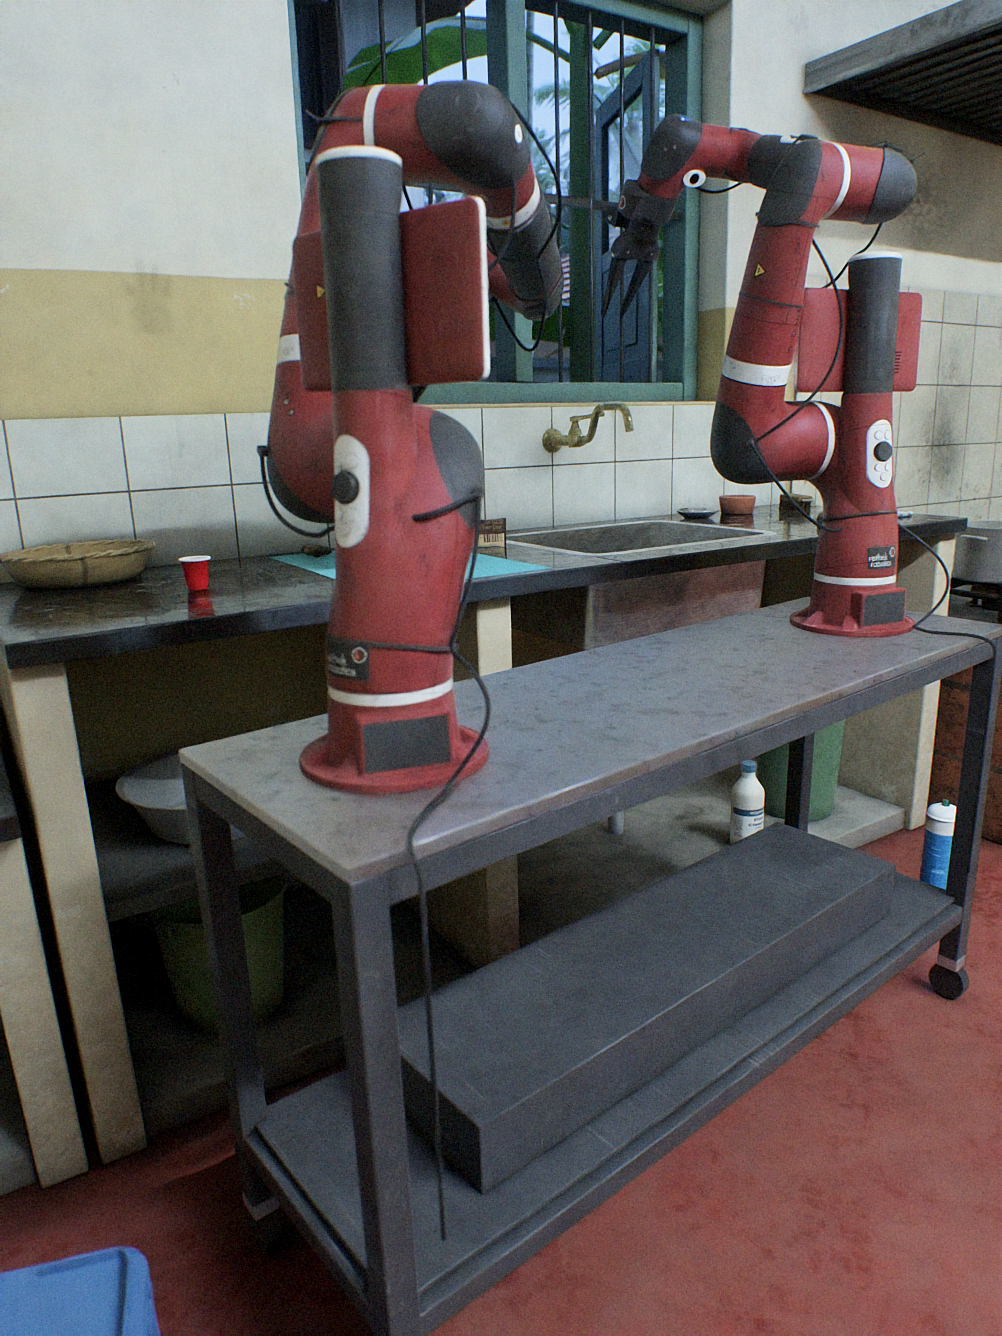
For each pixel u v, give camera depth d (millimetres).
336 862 766
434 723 930
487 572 1568
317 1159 1111
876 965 1494
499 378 2310
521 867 2182
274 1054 1543
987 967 1819
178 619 1252
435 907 1897
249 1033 1139
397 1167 853
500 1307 1140
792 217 1282
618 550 2246
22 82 1490
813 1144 1387
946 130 2766
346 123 1017
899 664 1316
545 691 1235
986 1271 1159
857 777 2559
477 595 1496
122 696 1798
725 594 1950
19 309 1562
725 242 2398
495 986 1286
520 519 2209
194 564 1460
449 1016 1223
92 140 1565
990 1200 1268
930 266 2863
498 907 1702
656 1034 1217
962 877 1652
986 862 2250
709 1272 1178
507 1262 992
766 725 1112
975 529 2395
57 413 1629
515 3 2038
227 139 1683
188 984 1570
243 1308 1145
